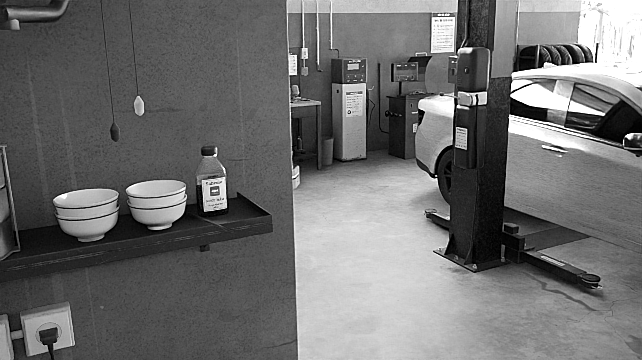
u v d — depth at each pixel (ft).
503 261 15.028
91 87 3.991
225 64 4.389
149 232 3.869
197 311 4.713
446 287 13.744
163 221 3.832
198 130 4.401
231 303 4.841
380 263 15.214
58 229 3.963
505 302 12.946
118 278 4.357
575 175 15.050
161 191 4.111
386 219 18.682
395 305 12.905
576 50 31.537
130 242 3.611
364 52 27.678
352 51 27.368
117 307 4.400
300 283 14.112
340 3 26.559
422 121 20.731
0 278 3.311
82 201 3.891
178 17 4.159
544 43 32.934
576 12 33.580
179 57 4.221
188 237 3.780
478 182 13.919
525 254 14.779
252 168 4.671
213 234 3.856
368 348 11.198
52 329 4.059
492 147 14.269
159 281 4.511
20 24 3.718
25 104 3.827
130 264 4.377
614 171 14.039
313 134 27.342
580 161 14.862
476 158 13.755
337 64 25.875
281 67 4.603
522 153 16.575
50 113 3.907
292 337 5.196
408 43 28.717
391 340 11.468
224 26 4.325
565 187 15.379
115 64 4.031
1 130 3.794
